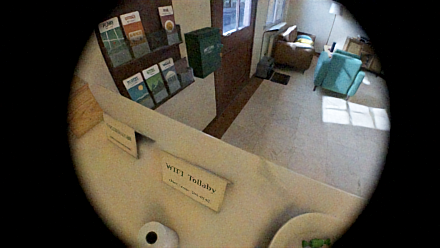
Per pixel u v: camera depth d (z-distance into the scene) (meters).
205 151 0.301
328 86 2.302
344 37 3.516
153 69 0.770
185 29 0.948
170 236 0.157
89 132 0.331
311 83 2.763
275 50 2.969
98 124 0.354
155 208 0.216
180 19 0.877
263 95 2.402
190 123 1.410
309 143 1.661
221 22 1.289
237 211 0.218
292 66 3.027
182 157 0.289
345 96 2.458
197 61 1.046
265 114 2.041
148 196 0.229
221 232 0.195
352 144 1.640
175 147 0.307
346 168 1.402
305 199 0.229
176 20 0.853
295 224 0.183
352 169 1.388
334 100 2.345
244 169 0.272
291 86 2.645
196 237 0.189
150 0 0.638
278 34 3.181
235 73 2.010
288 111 2.098
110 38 0.541
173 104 1.109
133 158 0.283
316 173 1.376
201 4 0.982
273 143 1.660
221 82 1.711
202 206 0.222
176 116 1.188
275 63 3.200
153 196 0.230
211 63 1.154
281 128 1.840
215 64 1.213
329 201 0.224
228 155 0.295
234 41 1.652
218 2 1.139
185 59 0.973
